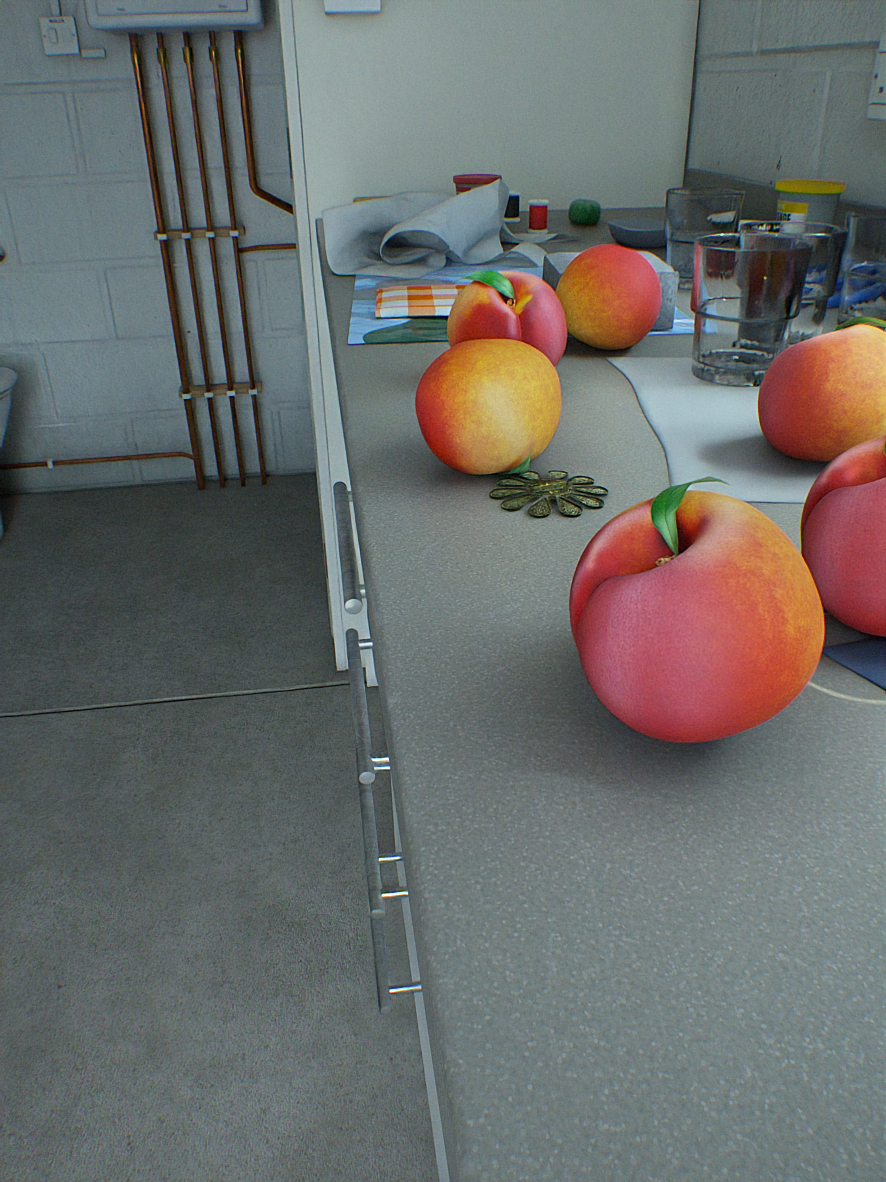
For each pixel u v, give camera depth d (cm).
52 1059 115.4
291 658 197.4
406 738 28.7
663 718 25.6
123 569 235.1
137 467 282.9
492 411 43.7
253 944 131.3
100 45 226.5
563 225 131.8
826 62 109.9
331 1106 109.8
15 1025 119.7
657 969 21.0
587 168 151.1
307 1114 108.9
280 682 189.5
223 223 251.8
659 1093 18.4
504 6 137.6
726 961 21.2
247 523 258.6
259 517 262.1
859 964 21.0
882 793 26.0
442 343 72.1
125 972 127.2
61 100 231.3
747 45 128.1
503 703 30.2
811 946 21.5
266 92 237.5
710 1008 20.1
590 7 139.3
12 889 140.6
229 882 141.8
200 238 252.8
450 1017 20.0
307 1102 110.3
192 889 140.6
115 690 187.9
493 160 148.4
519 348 45.4
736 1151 17.3
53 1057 115.6
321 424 165.8
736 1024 19.7
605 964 21.2
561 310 59.7
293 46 135.9
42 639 205.6
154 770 165.5
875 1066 18.7
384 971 81.3
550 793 26.4
